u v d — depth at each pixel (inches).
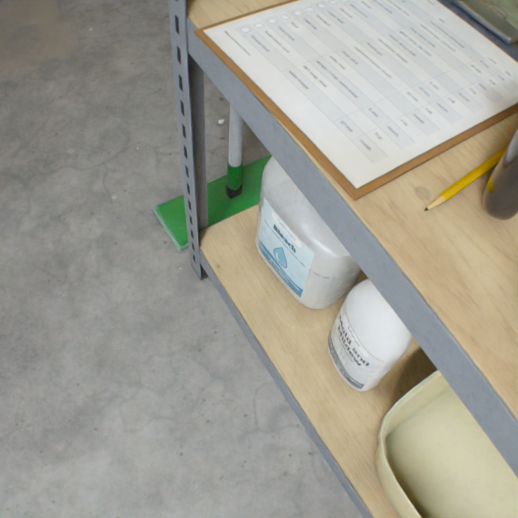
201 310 34.72
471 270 13.48
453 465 26.68
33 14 50.55
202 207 31.50
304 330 30.33
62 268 35.42
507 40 18.83
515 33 18.94
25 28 49.20
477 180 15.17
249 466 29.78
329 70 16.92
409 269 13.33
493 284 13.31
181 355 32.99
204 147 27.08
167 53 48.12
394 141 15.44
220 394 31.90
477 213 14.51
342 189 14.50
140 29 49.90
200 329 34.02
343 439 27.21
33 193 38.49
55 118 42.71
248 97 16.69
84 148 41.17
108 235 37.11
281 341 29.86
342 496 29.27
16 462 28.48
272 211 27.37
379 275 14.36
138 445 29.83
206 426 30.80
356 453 26.87
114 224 37.64
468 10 19.64
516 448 11.83
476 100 16.90
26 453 28.83
